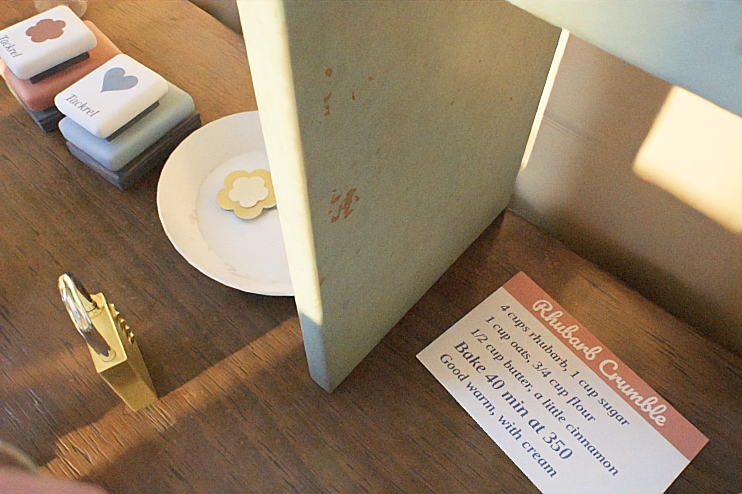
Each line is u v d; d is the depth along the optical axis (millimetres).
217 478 306
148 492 302
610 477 309
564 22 93
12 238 381
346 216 220
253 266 368
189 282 367
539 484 307
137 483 304
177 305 358
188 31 493
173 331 349
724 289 367
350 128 187
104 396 327
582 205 403
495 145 309
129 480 304
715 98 85
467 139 273
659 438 321
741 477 312
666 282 396
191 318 354
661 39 84
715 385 338
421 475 309
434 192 278
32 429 317
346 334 294
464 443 318
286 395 330
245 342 346
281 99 158
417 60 196
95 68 425
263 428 320
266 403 327
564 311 360
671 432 323
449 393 333
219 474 307
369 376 337
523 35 255
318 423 322
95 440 315
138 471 307
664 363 345
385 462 312
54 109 426
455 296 365
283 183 192
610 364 343
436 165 261
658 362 345
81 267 371
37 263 371
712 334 398
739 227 333
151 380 332
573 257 382
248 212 385
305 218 200
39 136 428
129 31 491
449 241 342
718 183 324
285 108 160
